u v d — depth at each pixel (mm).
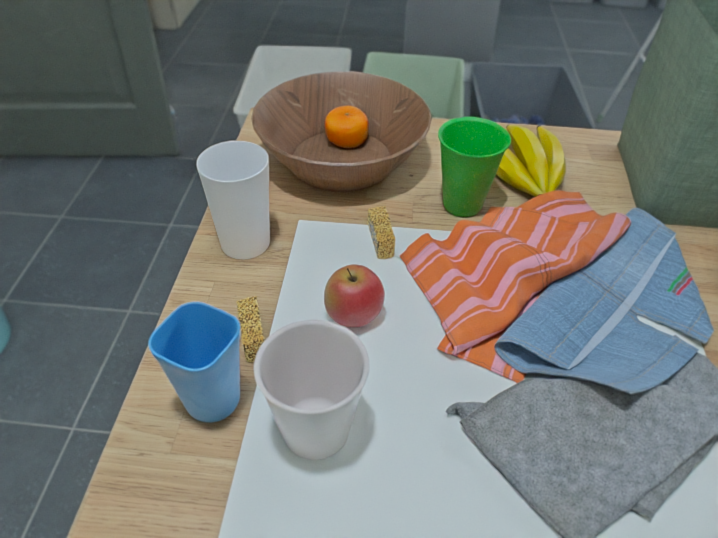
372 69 2503
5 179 2257
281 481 505
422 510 489
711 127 653
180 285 668
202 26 3256
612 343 608
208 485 504
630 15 3463
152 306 1814
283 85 841
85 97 2193
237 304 615
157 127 2274
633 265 686
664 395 526
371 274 602
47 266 1929
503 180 815
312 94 866
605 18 3422
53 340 1716
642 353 586
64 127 2269
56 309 1799
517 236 724
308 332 505
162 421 546
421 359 598
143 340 1721
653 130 741
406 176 818
